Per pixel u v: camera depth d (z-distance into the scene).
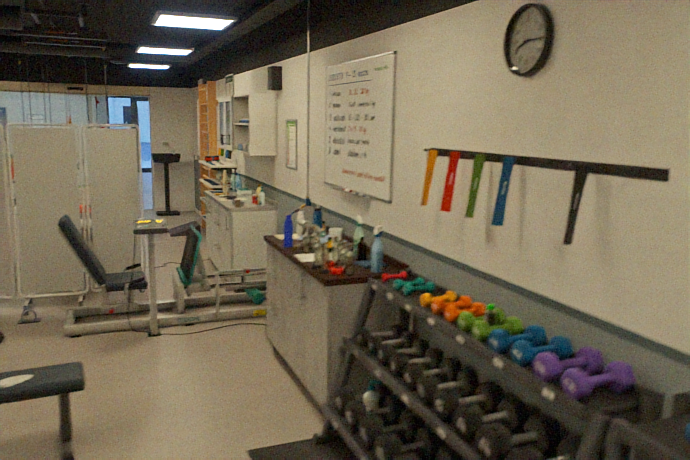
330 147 4.705
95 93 11.121
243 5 5.561
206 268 7.398
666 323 1.959
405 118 3.552
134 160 6.089
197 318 5.384
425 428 2.855
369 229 4.112
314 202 5.166
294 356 4.133
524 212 2.586
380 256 3.594
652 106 1.970
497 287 2.789
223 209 6.457
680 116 1.878
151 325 5.077
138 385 4.150
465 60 2.947
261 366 4.494
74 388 3.184
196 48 8.958
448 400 2.429
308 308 3.792
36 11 5.662
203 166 9.882
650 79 1.973
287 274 4.202
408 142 3.531
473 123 2.908
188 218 11.057
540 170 2.480
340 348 3.528
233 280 6.230
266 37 6.366
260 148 6.104
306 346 3.868
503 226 2.726
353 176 4.300
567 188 2.341
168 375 4.316
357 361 3.582
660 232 1.963
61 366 3.344
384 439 2.750
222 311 5.466
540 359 2.071
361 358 3.129
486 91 2.799
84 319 5.478
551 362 2.044
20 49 7.639
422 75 3.343
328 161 4.762
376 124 3.900
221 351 4.771
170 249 8.431
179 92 11.553
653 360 2.013
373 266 3.594
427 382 2.585
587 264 2.263
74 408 3.817
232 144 6.795
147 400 3.933
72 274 5.812
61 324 5.340
